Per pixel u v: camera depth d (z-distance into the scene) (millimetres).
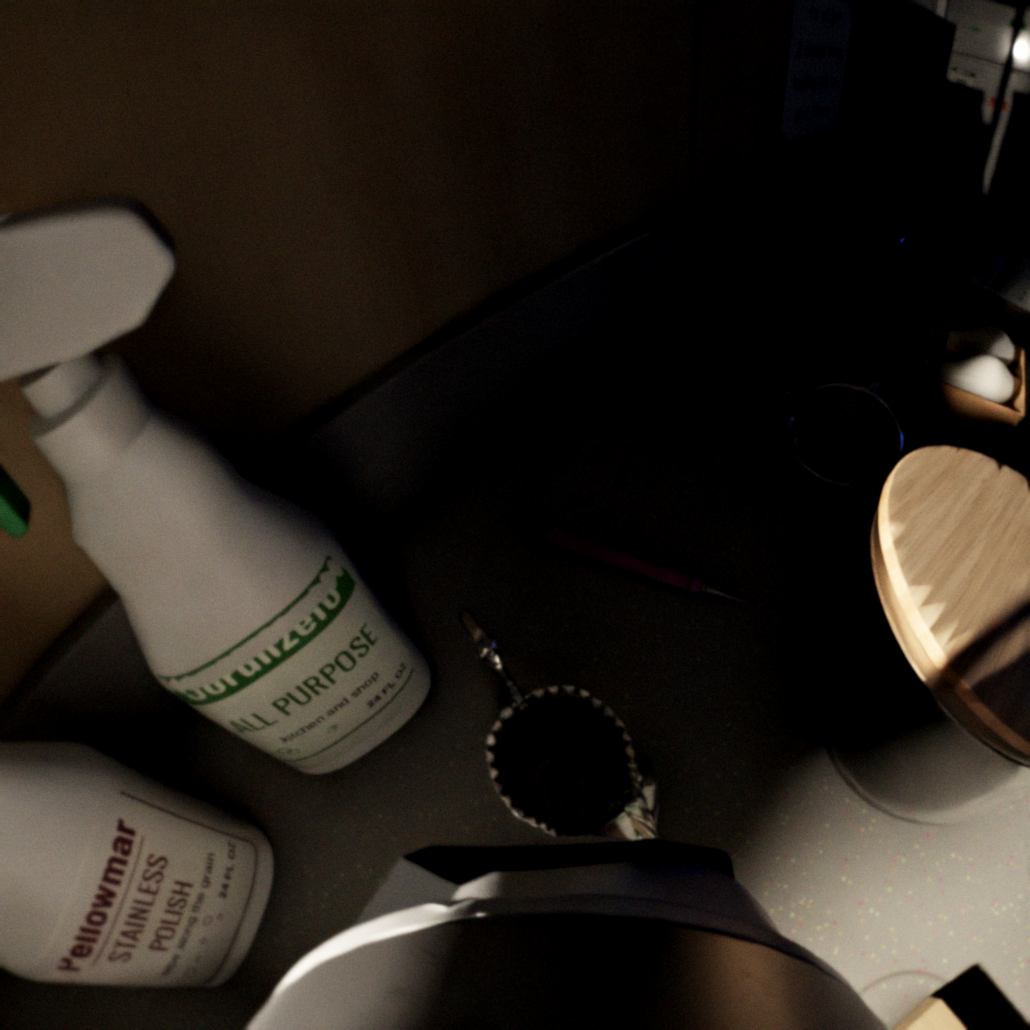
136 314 91
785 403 424
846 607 306
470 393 351
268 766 227
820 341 487
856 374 455
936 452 187
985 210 1121
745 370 451
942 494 170
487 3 222
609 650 285
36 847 78
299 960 167
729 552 329
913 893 204
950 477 179
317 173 208
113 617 183
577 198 372
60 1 67
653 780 182
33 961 64
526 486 359
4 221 55
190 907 133
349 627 191
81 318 80
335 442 274
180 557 129
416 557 319
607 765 212
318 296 245
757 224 587
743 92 468
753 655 286
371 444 297
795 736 256
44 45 72
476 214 306
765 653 286
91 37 85
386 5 181
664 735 256
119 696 194
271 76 160
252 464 244
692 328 492
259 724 176
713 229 513
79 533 103
